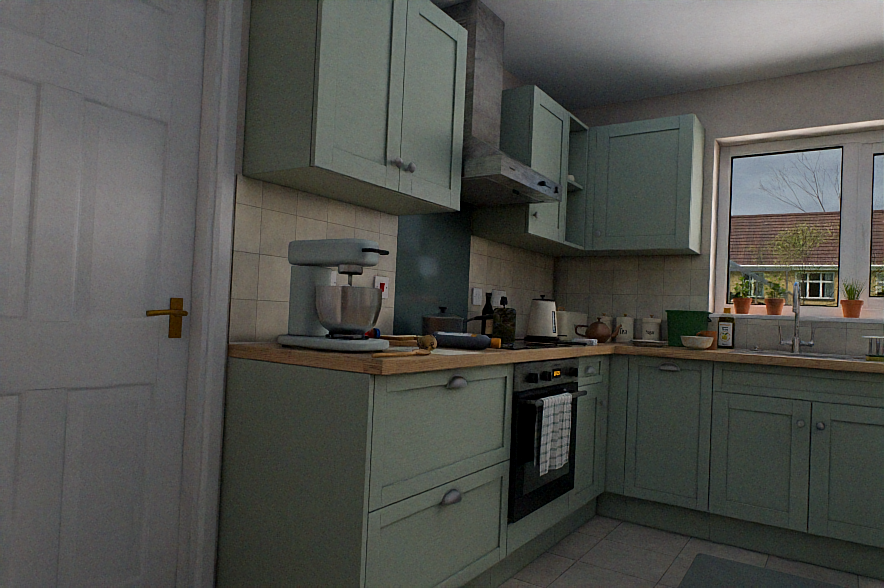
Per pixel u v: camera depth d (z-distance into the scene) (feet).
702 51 9.865
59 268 5.004
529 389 7.829
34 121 4.849
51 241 4.949
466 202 9.604
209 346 5.931
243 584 5.848
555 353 8.009
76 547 5.182
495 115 9.007
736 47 9.670
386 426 5.319
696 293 11.317
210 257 5.954
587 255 12.427
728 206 11.680
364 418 5.084
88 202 5.201
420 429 5.751
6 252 4.693
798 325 10.059
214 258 5.951
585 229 11.510
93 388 5.274
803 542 8.778
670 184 10.695
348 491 5.149
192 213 6.007
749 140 11.278
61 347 5.033
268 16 6.099
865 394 8.304
